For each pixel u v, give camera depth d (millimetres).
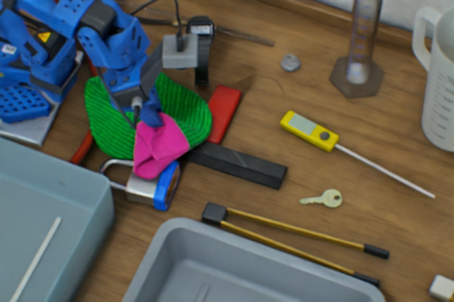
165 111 1411
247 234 1324
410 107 1425
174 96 1428
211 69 1456
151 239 1330
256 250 1253
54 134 1405
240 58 1464
